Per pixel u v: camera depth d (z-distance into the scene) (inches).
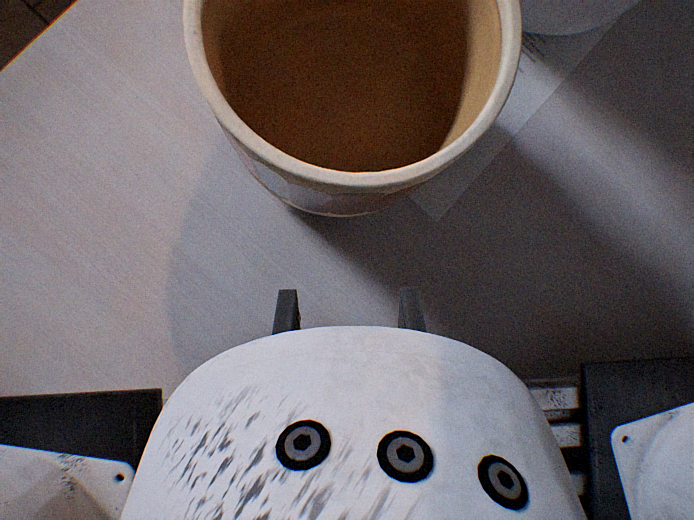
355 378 2.92
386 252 13.97
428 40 12.93
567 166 14.66
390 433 2.62
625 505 12.21
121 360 13.09
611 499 12.19
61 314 13.03
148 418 11.31
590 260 14.52
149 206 13.45
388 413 2.73
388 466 2.47
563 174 14.63
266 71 13.27
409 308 4.32
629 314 14.51
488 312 14.12
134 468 11.21
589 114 14.85
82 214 13.27
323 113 13.33
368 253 13.92
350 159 13.31
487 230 14.29
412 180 8.95
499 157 14.49
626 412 12.39
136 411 11.30
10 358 12.84
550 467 2.87
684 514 10.61
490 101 9.18
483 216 14.31
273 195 13.79
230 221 13.62
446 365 3.13
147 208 13.44
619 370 12.45
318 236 13.82
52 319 13.00
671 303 14.66
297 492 2.38
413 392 2.87
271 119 13.19
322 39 13.48
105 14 13.71
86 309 13.10
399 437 2.59
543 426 3.19
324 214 12.84
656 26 15.28
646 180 14.87
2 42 48.32
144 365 13.14
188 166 13.62
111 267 13.24
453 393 2.94
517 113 14.62
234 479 2.52
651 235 14.76
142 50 13.74
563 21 13.88
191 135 13.69
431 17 12.18
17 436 11.02
